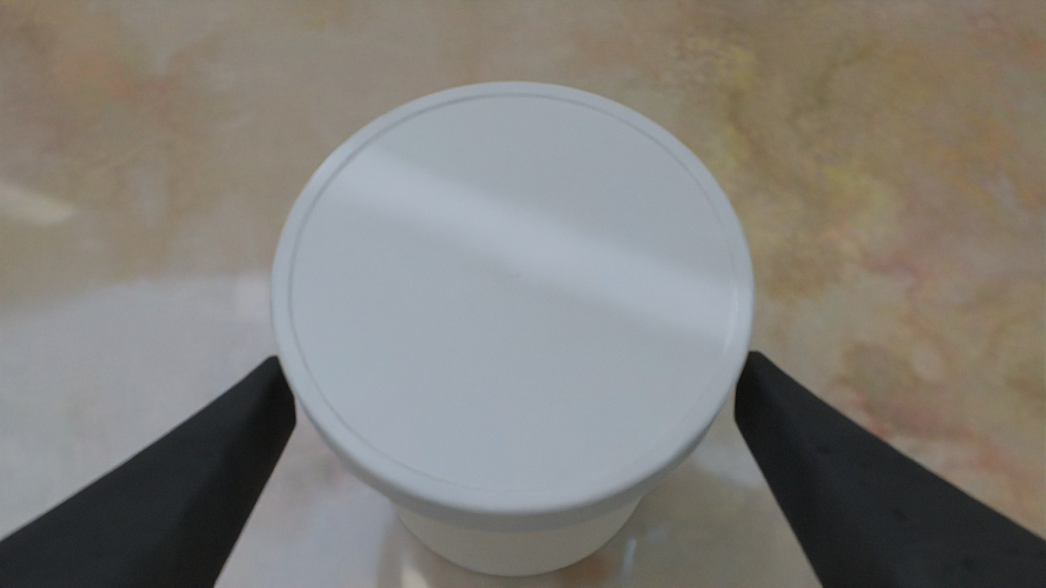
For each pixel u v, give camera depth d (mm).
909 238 233
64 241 227
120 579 82
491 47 260
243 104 248
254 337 216
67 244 226
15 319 216
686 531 197
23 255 225
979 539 88
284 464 202
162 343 215
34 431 204
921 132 249
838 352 218
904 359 217
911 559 85
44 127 243
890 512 93
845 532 95
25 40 257
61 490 198
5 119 244
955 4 272
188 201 233
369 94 251
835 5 271
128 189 234
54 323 216
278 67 254
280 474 201
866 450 107
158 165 238
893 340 220
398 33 261
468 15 265
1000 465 205
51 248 226
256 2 266
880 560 87
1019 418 211
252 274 224
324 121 246
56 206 232
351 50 258
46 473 199
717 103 252
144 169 237
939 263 230
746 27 266
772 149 245
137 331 216
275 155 240
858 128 249
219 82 252
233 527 110
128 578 82
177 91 250
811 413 117
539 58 258
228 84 251
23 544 86
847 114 252
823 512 102
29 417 205
